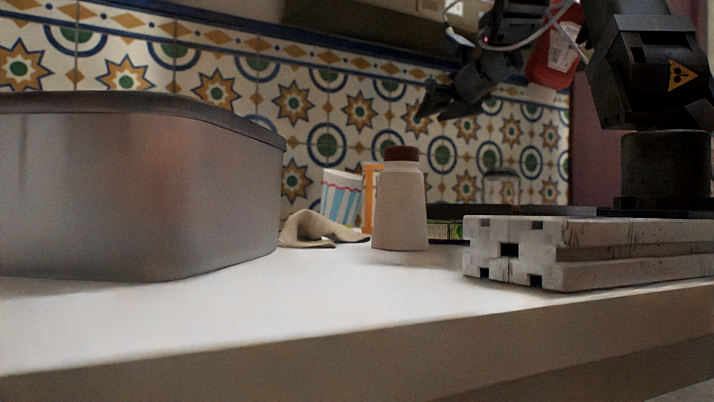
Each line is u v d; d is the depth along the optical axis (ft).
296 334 0.616
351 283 1.018
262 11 4.368
